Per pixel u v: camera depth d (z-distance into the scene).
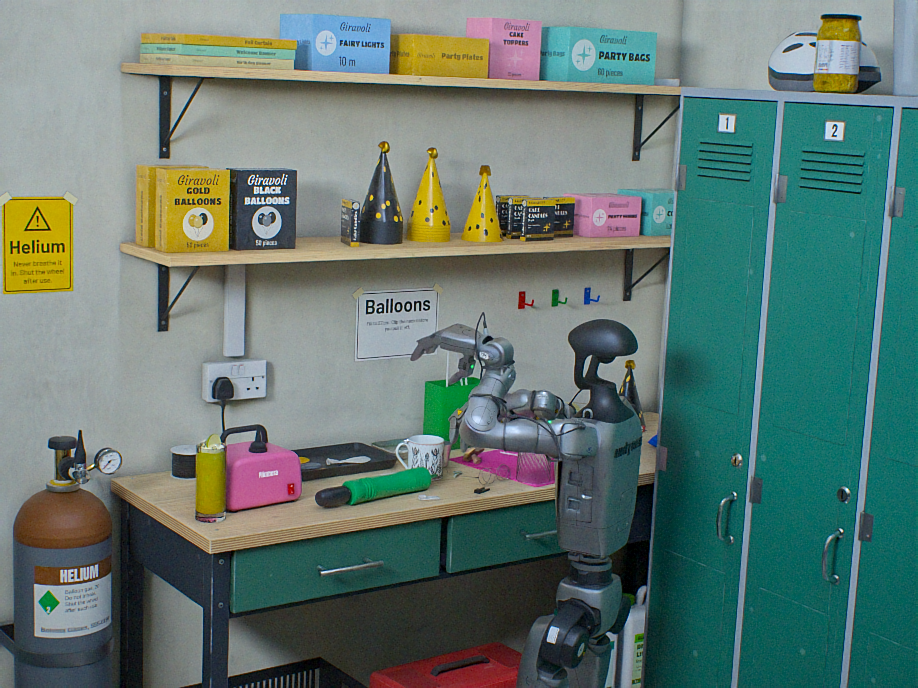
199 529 2.958
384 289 3.629
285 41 3.114
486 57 3.412
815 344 3.071
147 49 3.112
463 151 3.693
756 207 3.182
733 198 3.236
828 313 3.037
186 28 3.225
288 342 3.501
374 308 3.620
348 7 3.442
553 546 3.435
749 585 3.273
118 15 3.134
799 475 3.133
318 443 3.596
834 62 3.112
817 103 3.157
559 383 3.998
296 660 3.665
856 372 2.991
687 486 3.414
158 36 3.066
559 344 3.975
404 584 3.231
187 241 3.093
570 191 3.909
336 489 3.131
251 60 3.072
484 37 3.507
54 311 3.163
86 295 3.198
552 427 2.965
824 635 3.103
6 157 3.050
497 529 3.330
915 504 2.894
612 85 3.592
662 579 3.504
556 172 3.871
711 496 3.352
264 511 3.097
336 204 3.512
